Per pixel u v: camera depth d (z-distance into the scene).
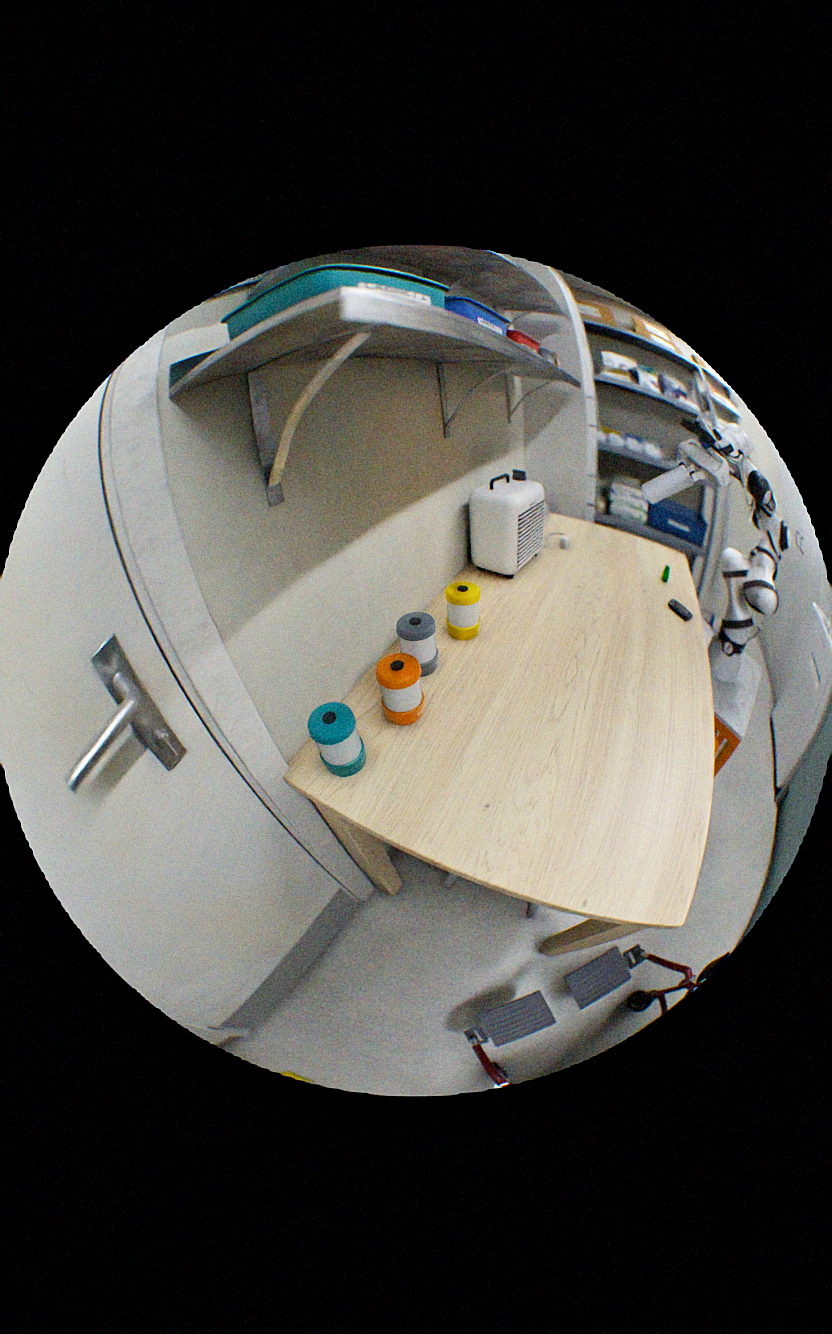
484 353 0.404
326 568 0.533
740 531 1.445
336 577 0.559
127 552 0.250
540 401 1.013
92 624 0.235
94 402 0.093
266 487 0.379
